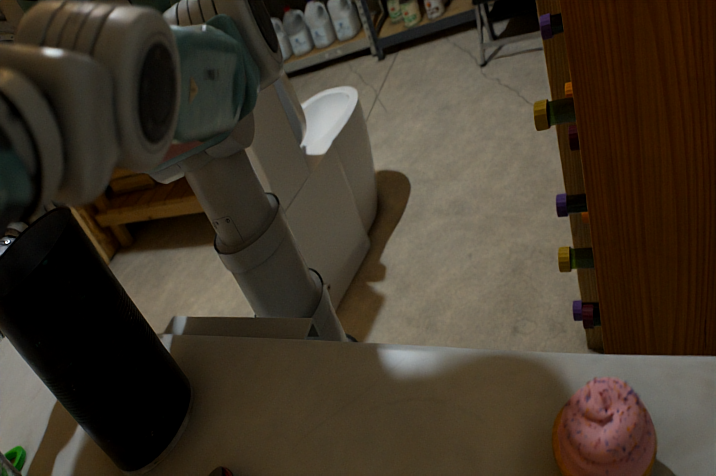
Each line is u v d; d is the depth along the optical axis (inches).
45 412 25.66
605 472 11.10
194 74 10.87
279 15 144.13
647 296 28.54
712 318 27.50
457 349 17.17
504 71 95.30
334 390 18.27
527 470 13.62
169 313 93.38
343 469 16.11
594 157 25.21
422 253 73.66
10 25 23.04
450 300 65.77
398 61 118.57
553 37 33.49
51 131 6.80
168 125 9.50
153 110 8.82
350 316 71.96
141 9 8.50
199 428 20.08
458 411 15.62
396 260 75.16
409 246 75.87
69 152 7.35
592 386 11.90
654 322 29.35
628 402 11.31
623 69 22.27
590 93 23.51
